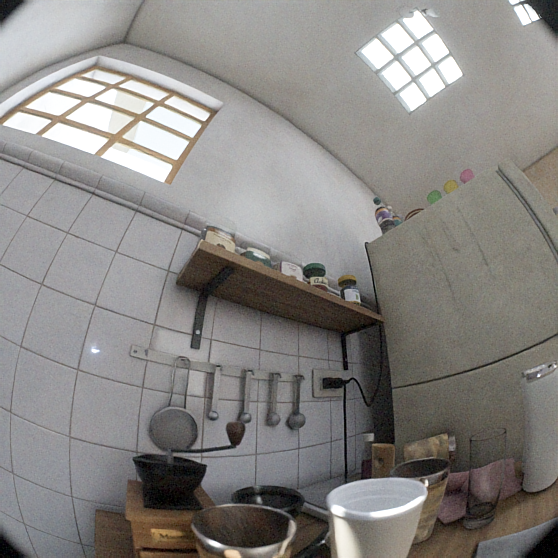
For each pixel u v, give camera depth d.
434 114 1.054
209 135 0.682
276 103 1.177
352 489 0.148
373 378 0.661
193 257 0.329
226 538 0.106
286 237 0.688
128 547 0.084
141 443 0.247
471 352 0.373
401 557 0.057
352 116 1.214
